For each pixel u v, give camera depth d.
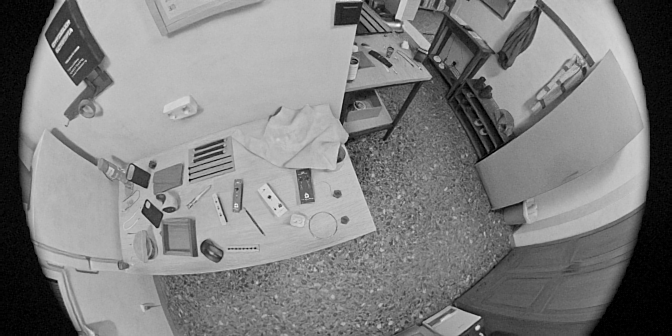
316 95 0.840
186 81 0.508
